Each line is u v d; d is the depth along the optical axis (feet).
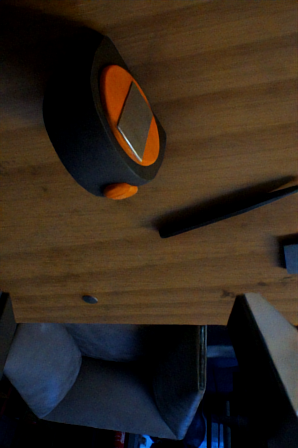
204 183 0.840
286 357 0.262
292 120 0.695
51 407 5.098
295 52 0.603
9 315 0.298
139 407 5.148
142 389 5.218
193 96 0.684
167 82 0.670
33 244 1.108
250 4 0.559
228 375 9.310
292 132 0.714
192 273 1.117
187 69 0.647
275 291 1.133
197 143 0.761
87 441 13.529
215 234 0.968
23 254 1.156
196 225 0.907
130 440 13.695
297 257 0.967
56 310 1.421
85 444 13.500
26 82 0.706
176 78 0.662
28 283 1.290
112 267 1.148
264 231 0.936
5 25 0.629
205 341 3.983
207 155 0.781
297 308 1.190
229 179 0.822
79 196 0.925
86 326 4.558
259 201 0.827
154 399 5.203
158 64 0.647
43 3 0.595
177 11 0.579
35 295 1.351
